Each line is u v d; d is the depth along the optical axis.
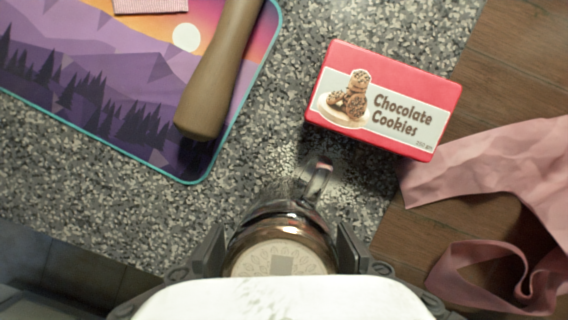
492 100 0.247
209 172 0.262
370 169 0.260
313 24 0.240
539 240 0.267
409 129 0.205
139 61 0.245
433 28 0.240
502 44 0.239
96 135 0.256
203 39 0.242
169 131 0.255
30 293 1.111
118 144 0.257
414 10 0.238
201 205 0.267
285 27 0.241
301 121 0.254
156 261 0.277
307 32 0.241
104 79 0.248
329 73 0.200
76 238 0.274
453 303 0.278
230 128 0.254
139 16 0.239
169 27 0.241
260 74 0.248
